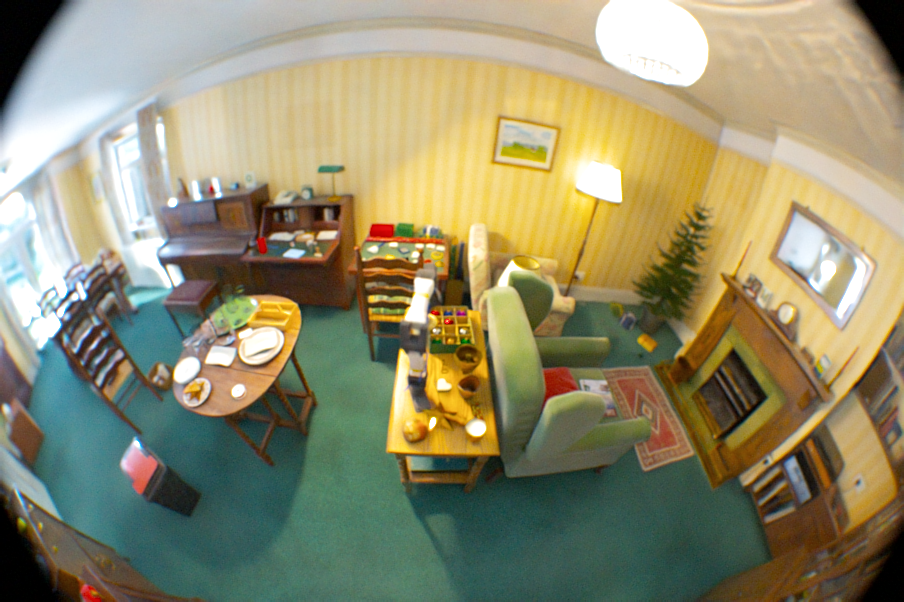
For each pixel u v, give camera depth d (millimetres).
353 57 1658
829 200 700
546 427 934
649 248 2868
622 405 2067
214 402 977
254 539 992
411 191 2460
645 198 2497
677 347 2727
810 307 983
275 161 2138
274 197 2356
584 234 2770
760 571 469
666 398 2123
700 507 1266
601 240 2812
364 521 1269
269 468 1384
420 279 1019
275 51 1485
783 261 1240
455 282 2671
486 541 1252
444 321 1562
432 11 1338
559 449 1097
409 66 1770
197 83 1431
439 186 2445
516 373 1004
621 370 2386
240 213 2061
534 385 977
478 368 1382
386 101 1944
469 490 1468
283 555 979
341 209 2230
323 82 1765
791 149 944
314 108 1898
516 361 1028
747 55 534
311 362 2141
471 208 2587
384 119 2040
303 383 1646
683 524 1196
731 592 497
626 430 1248
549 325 2345
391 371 2189
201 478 1151
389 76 1810
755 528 946
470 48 1693
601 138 2151
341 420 1782
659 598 809
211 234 2138
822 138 571
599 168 2055
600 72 1761
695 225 2127
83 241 1678
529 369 1008
